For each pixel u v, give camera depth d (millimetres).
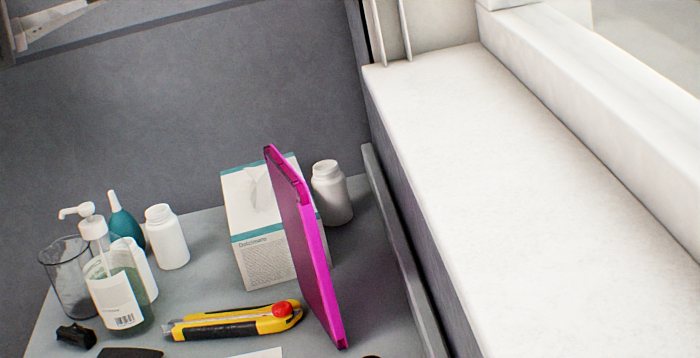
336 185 1063
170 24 1142
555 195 572
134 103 1185
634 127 532
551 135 667
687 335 401
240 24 1156
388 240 1019
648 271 462
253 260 962
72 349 924
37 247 1266
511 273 494
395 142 721
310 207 753
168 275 1052
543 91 731
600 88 607
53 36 1123
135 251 972
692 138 499
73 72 1151
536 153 641
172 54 1161
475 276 499
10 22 693
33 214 1240
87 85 1163
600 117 590
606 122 579
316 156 1261
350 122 1244
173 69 1171
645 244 489
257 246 956
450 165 652
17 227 1246
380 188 1057
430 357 731
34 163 1204
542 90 733
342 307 909
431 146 694
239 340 886
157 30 1143
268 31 1166
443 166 653
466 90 802
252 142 1237
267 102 1213
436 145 693
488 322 453
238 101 1206
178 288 1016
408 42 909
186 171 1244
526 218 551
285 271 979
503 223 551
